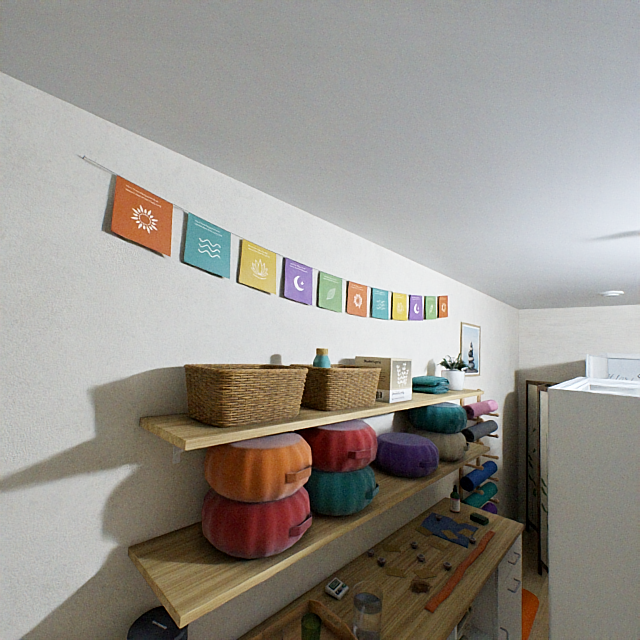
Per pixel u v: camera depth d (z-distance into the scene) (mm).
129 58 730
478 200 1311
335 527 1117
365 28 635
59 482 850
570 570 1091
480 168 1087
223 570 877
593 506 1068
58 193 860
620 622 1004
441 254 2039
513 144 957
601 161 1017
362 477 1222
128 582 960
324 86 780
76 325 883
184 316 1093
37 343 825
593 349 3637
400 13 604
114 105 880
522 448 4007
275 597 1340
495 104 809
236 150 1055
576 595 1075
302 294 1456
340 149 1023
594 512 1065
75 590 870
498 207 1363
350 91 792
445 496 2515
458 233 1675
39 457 823
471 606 1776
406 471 1571
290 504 980
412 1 582
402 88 775
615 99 776
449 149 995
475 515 2170
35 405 820
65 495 859
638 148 947
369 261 1857
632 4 569
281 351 1387
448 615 1364
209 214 1164
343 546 1650
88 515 894
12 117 799
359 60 706
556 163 1039
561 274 2368
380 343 1921
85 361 895
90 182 911
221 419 908
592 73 709
